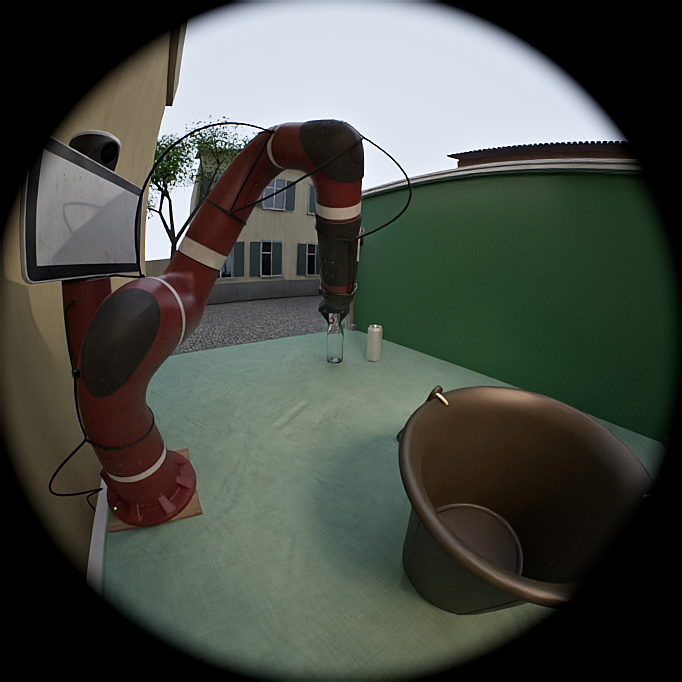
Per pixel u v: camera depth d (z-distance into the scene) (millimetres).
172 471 317
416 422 242
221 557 223
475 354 935
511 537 228
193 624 111
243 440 514
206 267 383
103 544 159
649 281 290
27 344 171
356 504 359
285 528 300
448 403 292
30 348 179
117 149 178
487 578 70
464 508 315
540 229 598
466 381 853
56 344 267
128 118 467
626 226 318
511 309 770
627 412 373
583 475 164
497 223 740
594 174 351
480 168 696
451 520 296
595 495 129
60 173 95
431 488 306
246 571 210
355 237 447
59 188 102
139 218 289
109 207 199
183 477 335
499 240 753
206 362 959
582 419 200
